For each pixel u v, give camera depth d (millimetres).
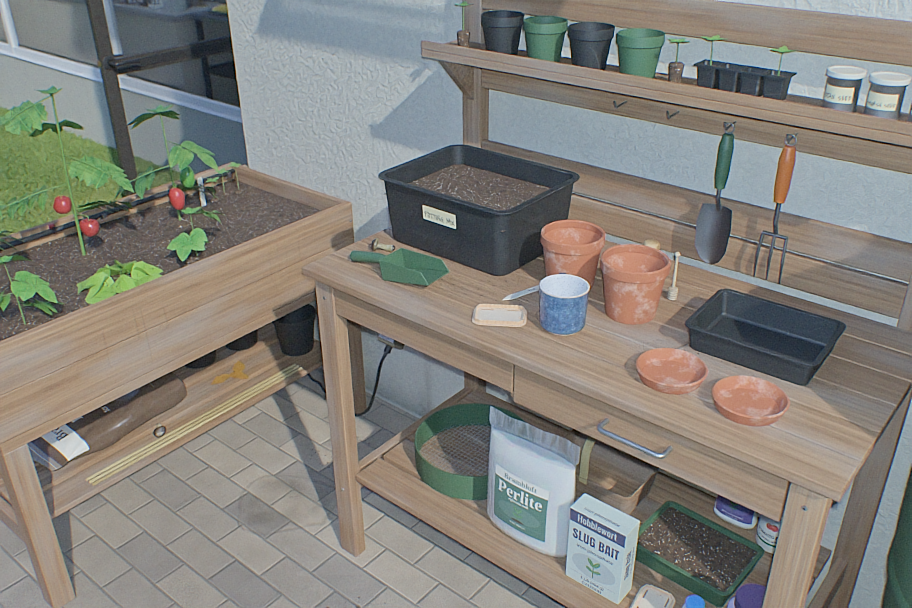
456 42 2134
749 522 2060
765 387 1515
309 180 2868
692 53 1838
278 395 3103
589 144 2095
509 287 1895
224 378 2756
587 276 1843
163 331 2239
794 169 1789
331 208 2598
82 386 2101
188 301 2272
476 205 1872
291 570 2360
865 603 2080
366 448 2829
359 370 2920
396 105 2471
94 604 2261
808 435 1419
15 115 2136
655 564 1946
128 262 2403
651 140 1980
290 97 2768
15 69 6093
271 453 2810
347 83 2569
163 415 2601
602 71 1777
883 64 1605
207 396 2687
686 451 1492
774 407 1479
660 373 1576
